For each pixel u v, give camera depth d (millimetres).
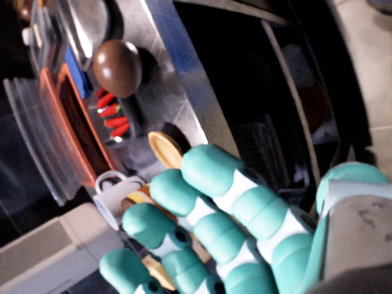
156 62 225
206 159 81
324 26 684
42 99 536
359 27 589
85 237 432
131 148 371
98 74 210
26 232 501
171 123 258
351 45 649
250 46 437
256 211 70
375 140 745
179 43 218
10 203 483
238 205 75
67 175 619
